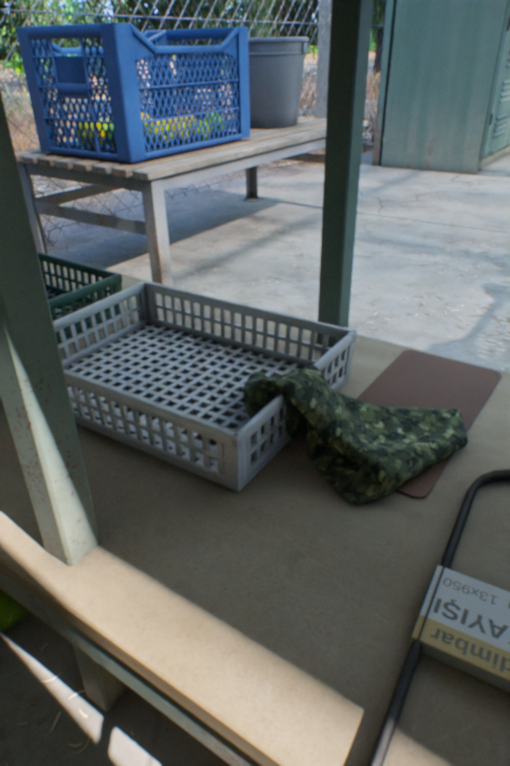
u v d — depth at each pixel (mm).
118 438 634
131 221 1486
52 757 559
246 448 545
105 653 447
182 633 425
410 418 623
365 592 454
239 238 2083
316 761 348
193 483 572
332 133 688
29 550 499
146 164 1441
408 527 515
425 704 377
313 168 3276
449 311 1474
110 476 584
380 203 2508
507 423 653
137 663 412
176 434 572
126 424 614
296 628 427
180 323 910
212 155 1548
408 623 429
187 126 1563
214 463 591
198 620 435
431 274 1716
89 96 1412
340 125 678
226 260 1867
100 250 1984
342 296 786
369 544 498
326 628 427
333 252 757
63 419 428
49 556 493
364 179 2970
